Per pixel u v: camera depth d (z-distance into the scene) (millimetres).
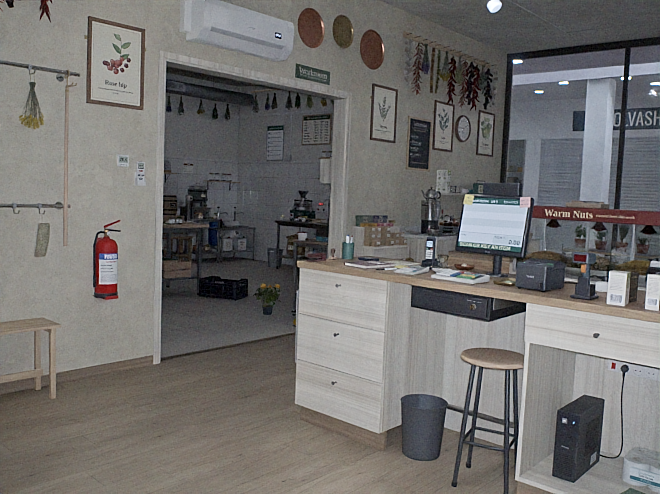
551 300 2485
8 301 3759
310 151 10577
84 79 3991
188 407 3697
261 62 5073
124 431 3290
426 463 3056
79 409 3576
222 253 10962
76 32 3922
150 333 4522
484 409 3369
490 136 7973
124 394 3872
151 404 3718
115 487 2672
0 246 3697
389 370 3146
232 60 4855
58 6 3822
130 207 4317
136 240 4374
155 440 3193
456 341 3473
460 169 7510
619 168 7254
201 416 3561
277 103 11076
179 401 3793
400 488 2782
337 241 6014
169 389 4009
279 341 5416
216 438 3256
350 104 5910
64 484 2673
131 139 4276
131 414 3540
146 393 3911
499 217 3039
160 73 4383
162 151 4452
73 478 2733
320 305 3368
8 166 3691
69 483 2685
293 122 10824
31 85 3510
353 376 3229
